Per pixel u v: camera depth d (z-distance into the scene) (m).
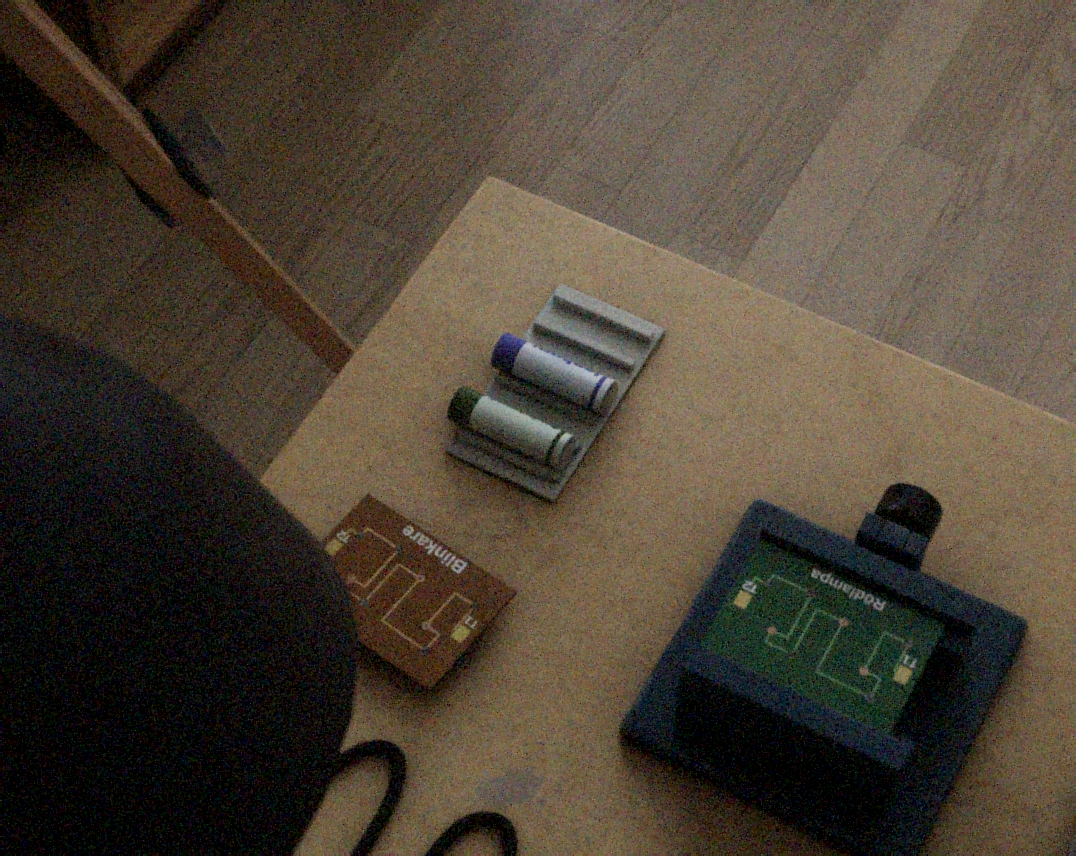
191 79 1.910
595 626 0.734
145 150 1.277
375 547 0.741
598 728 0.712
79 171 1.848
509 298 0.817
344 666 0.312
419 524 0.758
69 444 0.283
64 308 1.762
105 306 1.763
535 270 0.824
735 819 0.693
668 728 0.702
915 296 1.765
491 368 0.798
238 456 1.677
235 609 0.291
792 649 0.682
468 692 0.720
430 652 0.718
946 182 1.837
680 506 0.762
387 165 1.850
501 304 0.815
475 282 0.821
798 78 1.908
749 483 0.768
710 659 0.676
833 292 1.768
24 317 1.757
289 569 0.310
